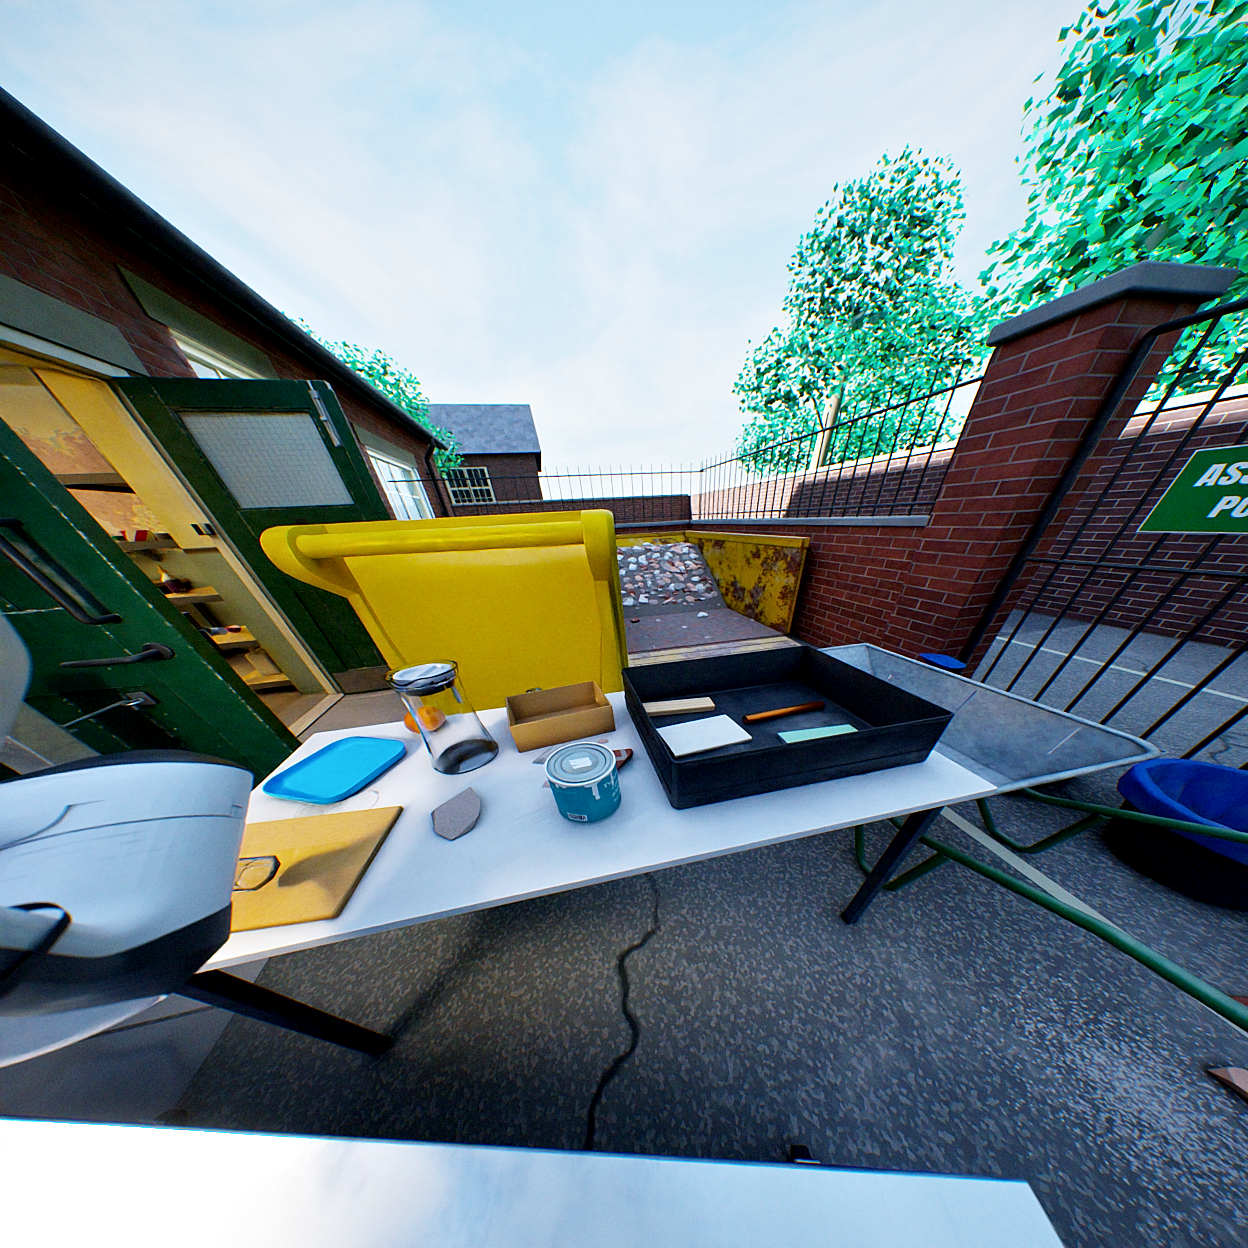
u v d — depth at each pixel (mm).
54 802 191
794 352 6053
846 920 917
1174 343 1171
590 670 1240
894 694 644
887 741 547
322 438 1621
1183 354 3438
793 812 524
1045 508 1431
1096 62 3074
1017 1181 219
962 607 1666
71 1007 149
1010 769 1035
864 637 2306
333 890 434
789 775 541
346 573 976
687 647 2716
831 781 580
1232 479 1030
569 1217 215
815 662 835
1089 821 896
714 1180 225
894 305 7093
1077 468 1328
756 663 851
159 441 1506
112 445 1557
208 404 1479
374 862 480
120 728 833
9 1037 143
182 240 1542
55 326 1238
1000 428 1394
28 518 589
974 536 1555
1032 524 1474
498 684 1260
